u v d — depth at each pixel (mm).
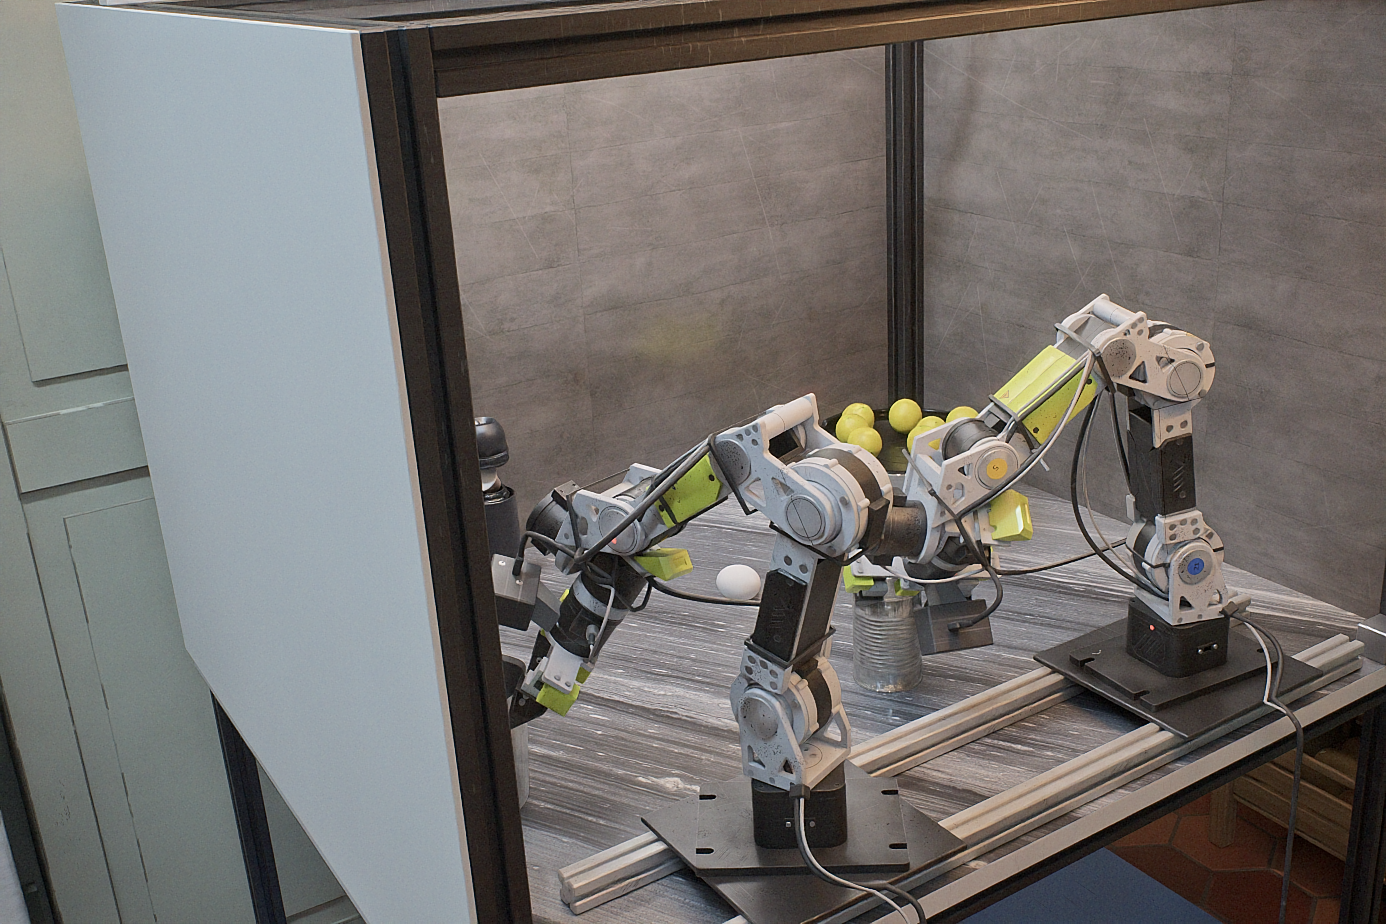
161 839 1922
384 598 962
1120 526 1917
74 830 1853
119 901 1920
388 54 784
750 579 1747
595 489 1988
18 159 1609
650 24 863
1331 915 2273
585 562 1244
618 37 864
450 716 920
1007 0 1020
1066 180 1871
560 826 1348
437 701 915
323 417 984
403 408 844
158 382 1473
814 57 1992
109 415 1733
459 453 871
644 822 1290
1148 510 1424
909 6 975
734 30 906
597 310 1913
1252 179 1633
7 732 2007
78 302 1683
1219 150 1661
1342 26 1498
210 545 1441
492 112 1758
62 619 1779
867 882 1189
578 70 846
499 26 812
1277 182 1606
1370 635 1549
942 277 2122
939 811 1338
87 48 1378
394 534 909
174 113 1142
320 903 2077
